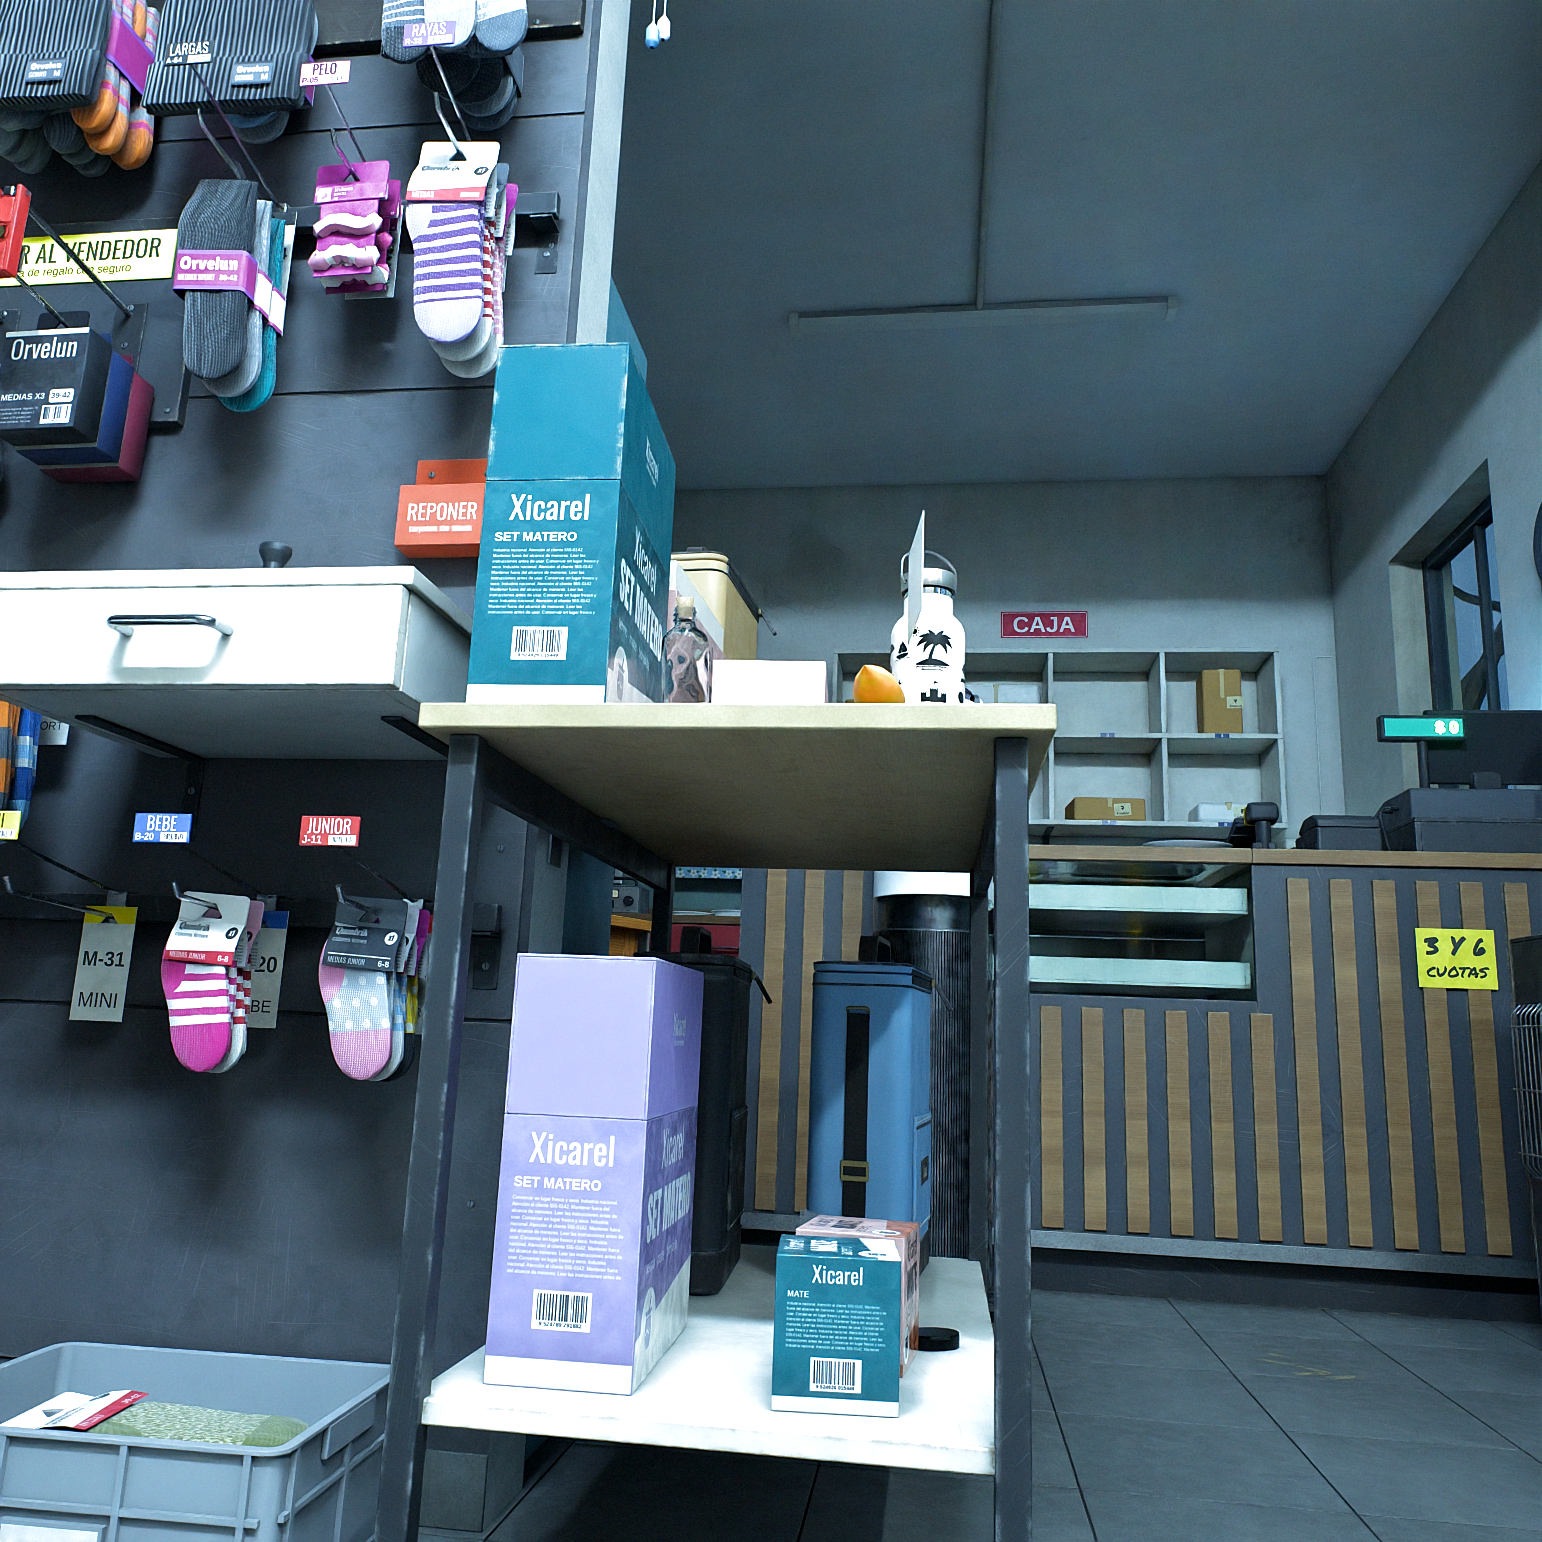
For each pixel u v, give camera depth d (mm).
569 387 1077
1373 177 3234
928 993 1567
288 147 1610
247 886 1313
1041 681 4875
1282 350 4047
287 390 1531
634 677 1123
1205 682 4575
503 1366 963
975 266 3673
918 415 4565
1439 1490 1449
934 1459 863
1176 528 4938
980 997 1657
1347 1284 2456
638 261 3715
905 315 3889
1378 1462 1540
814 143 3193
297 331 1548
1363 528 4444
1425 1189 2436
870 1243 1011
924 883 2383
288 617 1122
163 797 1437
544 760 1107
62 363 1410
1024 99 3015
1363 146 3125
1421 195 3294
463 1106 1312
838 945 2697
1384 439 4242
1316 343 3999
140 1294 1317
